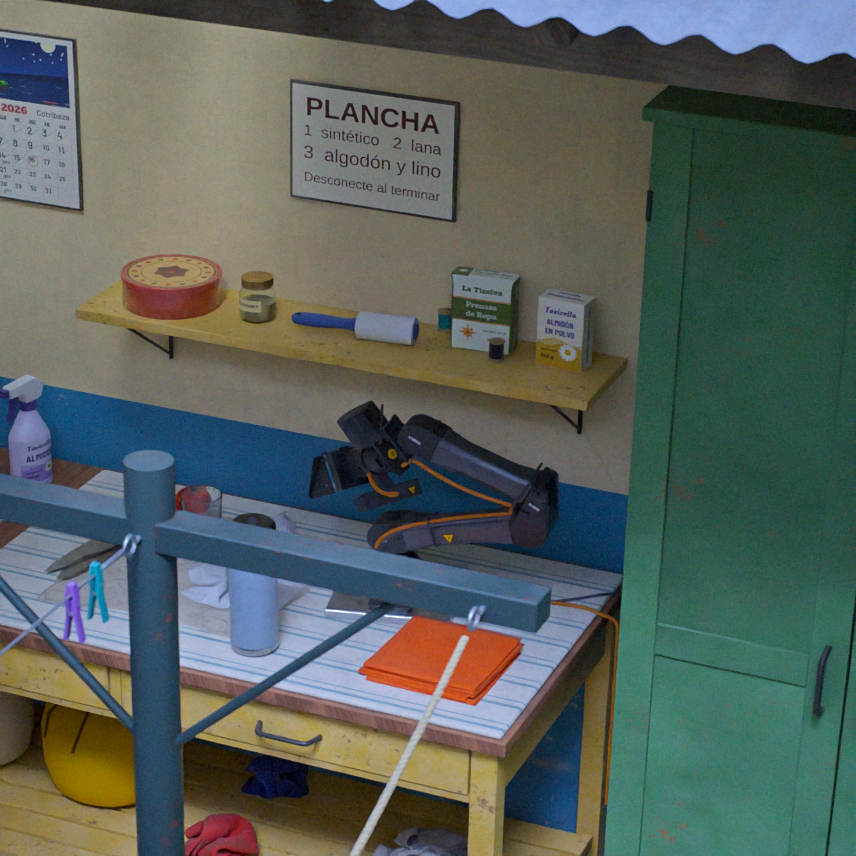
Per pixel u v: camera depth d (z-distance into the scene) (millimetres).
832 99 2822
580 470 4510
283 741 4170
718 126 3597
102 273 4726
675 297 3750
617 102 4180
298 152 4443
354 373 4606
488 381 4264
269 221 4537
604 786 4736
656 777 4144
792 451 3793
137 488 2757
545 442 4513
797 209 3624
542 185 4298
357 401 4630
